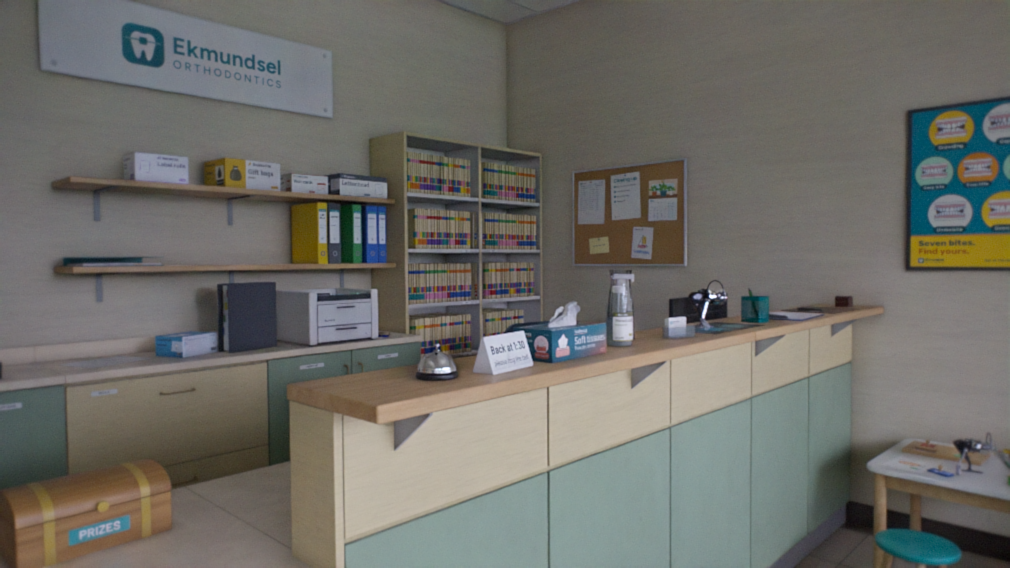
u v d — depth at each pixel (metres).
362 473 1.248
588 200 4.366
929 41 3.043
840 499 3.220
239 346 3.097
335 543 1.211
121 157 3.053
